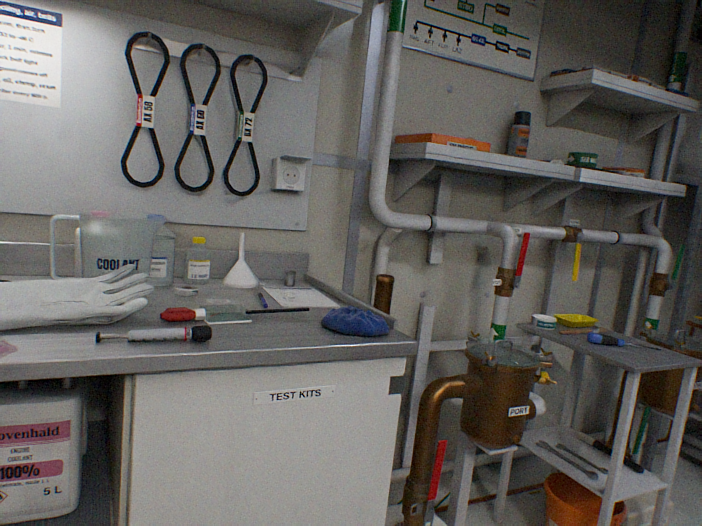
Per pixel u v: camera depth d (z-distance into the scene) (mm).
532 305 2049
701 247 2504
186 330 877
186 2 1289
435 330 1848
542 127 1899
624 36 2002
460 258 1839
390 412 1069
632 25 2011
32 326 855
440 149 1426
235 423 915
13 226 1212
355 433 1038
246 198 1438
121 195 1293
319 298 1313
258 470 954
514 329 2028
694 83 2248
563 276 2099
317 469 1013
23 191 1198
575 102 1787
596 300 2221
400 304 1758
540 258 2020
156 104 1290
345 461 1040
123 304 934
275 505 984
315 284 1481
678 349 1648
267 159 1444
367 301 1695
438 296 1826
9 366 717
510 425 1319
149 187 1319
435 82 1657
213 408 891
